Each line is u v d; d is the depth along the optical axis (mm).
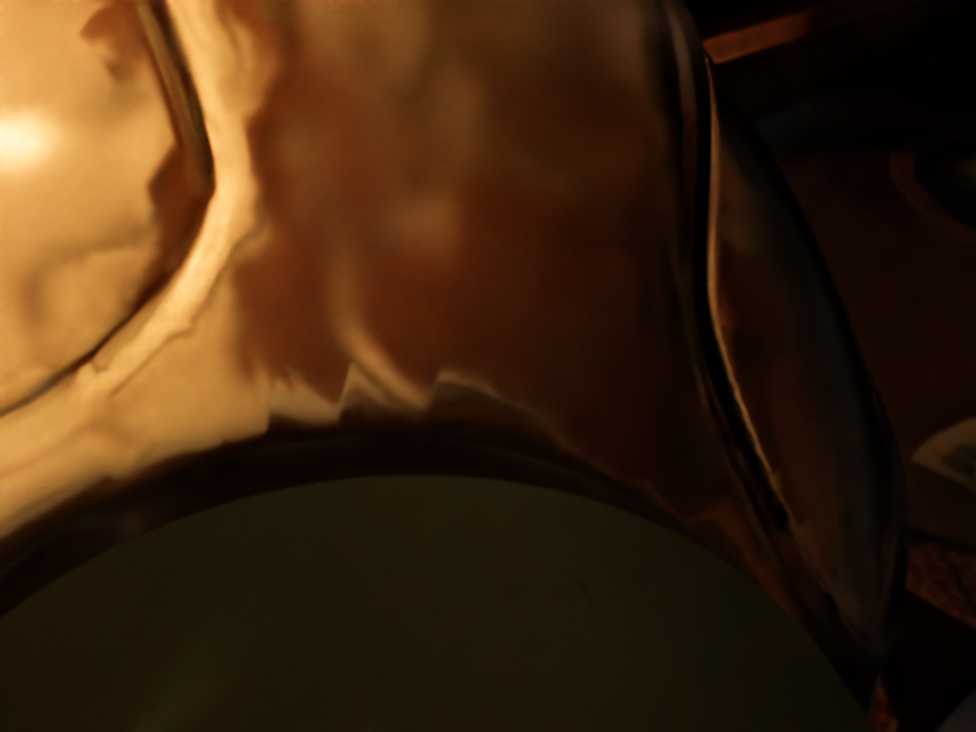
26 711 92
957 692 654
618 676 87
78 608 96
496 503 98
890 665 648
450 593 91
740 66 617
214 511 98
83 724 89
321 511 97
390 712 84
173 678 89
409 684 85
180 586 94
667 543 100
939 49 629
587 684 86
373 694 85
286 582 92
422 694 84
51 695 92
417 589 91
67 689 92
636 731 83
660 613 93
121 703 89
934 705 653
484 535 95
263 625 90
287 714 85
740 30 561
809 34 566
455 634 88
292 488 99
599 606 91
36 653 95
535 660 87
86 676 92
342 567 93
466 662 86
